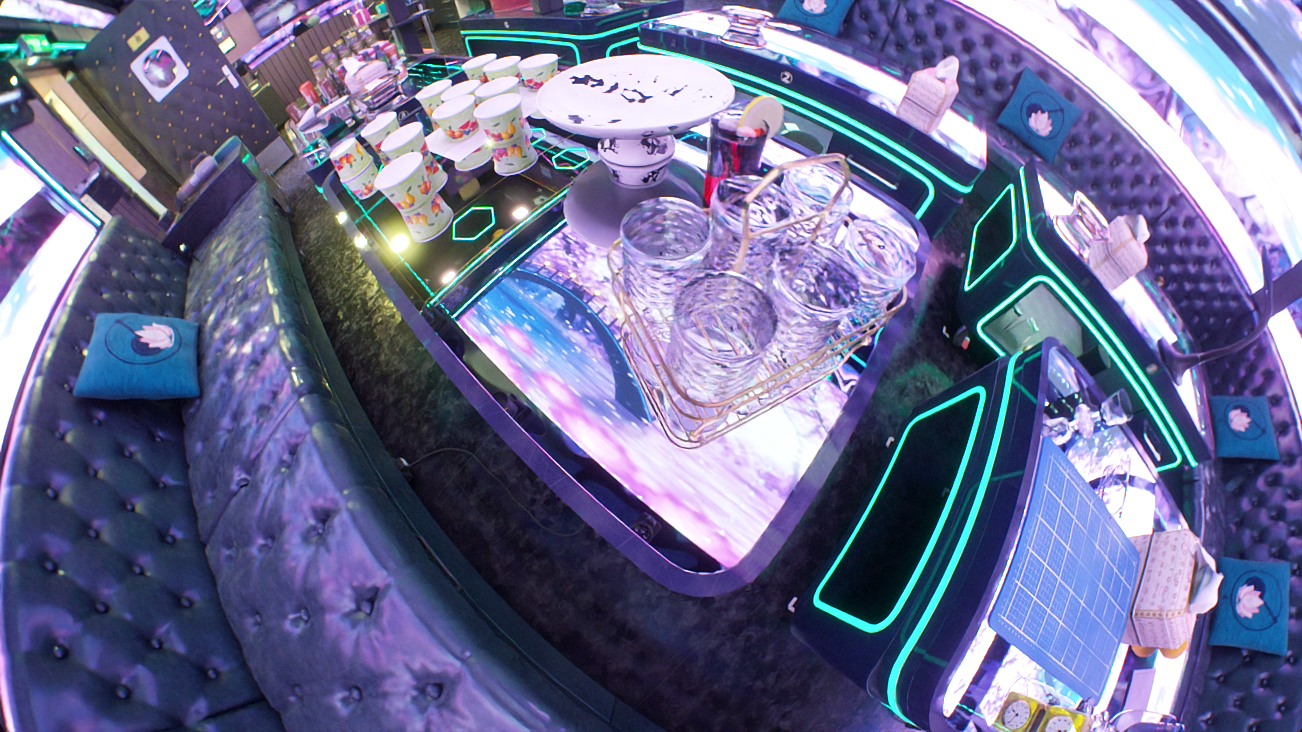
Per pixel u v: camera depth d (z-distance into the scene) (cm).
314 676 31.4
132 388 32.0
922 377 100.3
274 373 56.6
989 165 116.1
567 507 87.1
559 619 74.9
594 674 68.8
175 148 87.8
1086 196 99.4
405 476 84.3
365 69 76.4
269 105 218.4
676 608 76.4
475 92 55.1
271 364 57.4
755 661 69.5
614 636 73.4
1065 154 100.1
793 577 78.5
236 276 73.4
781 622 73.6
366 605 40.6
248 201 96.0
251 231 82.7
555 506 87.2
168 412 48.1
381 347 106.9
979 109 122.5
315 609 37.4
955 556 33.8
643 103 49.9
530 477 90.2
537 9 107.7
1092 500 27.0
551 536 83.9
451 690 35.3
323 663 33.0
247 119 133.3
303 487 46.6
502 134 54.2
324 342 91.6
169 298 65.2
